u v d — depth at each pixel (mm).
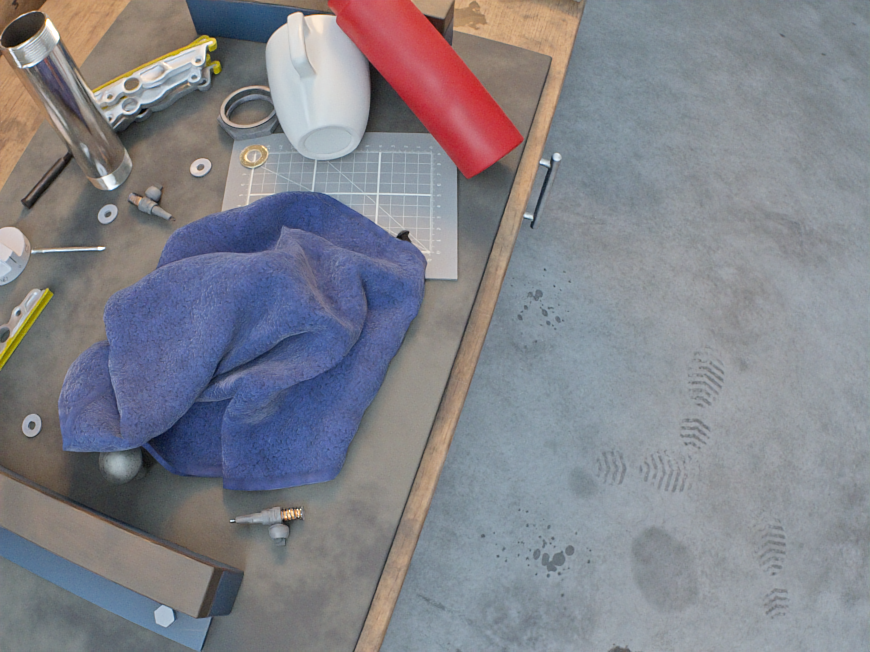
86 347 488
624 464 1327
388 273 466
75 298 498
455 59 446
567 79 1546
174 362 436
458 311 487
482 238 499
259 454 455
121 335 433
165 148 527
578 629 1259
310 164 515
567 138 1501
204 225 474
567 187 1470
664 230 1443
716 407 1348
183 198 515
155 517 459
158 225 510
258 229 484
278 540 444
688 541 1289
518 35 562
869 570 1256
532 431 1347
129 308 437
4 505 386
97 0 597
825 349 1373
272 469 457
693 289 1409
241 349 448
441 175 510
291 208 493
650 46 1577
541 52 557
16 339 486
